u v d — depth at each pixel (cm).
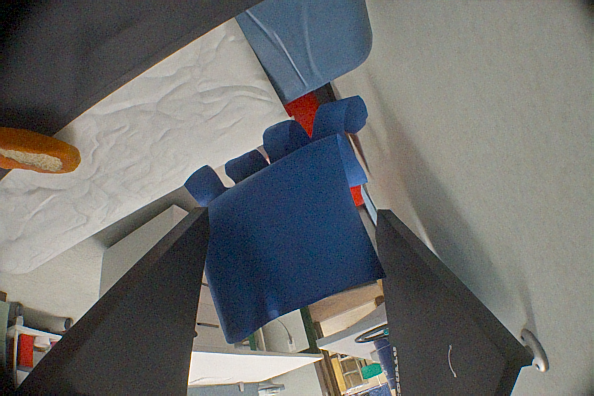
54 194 29.7
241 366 165.5
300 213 9.8
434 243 56.6
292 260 9.1
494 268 30.6
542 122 14.5
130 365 5.2
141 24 20.6
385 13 28.8
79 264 173.8
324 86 126.7
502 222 24.4
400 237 8.5
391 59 33.9
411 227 76.3
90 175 29.4
